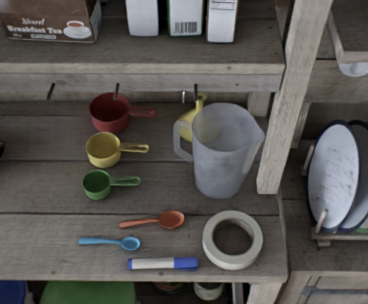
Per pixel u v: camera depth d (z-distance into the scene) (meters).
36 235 0.972
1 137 1.132
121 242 0.951
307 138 1.319
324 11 0.653
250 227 0.950
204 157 1.091
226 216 0.966
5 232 0.977
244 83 0.764
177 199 1.023
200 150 1.103
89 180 1.037
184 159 1.088
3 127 1.151
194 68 0.736
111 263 0.934
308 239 1.056
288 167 1.176
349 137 0.955
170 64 0.732
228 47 0.752
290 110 0.813
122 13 0.808
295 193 1.129
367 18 0.733
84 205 1.015
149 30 0.760
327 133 1.053
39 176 1.062
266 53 0.743
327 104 1.209
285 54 0.747
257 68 0.734
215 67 0.734
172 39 0.765
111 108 1.169
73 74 0.754
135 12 0.733
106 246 0.956
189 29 0.754
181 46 0.754
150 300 1.741
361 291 1.131
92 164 1.082
